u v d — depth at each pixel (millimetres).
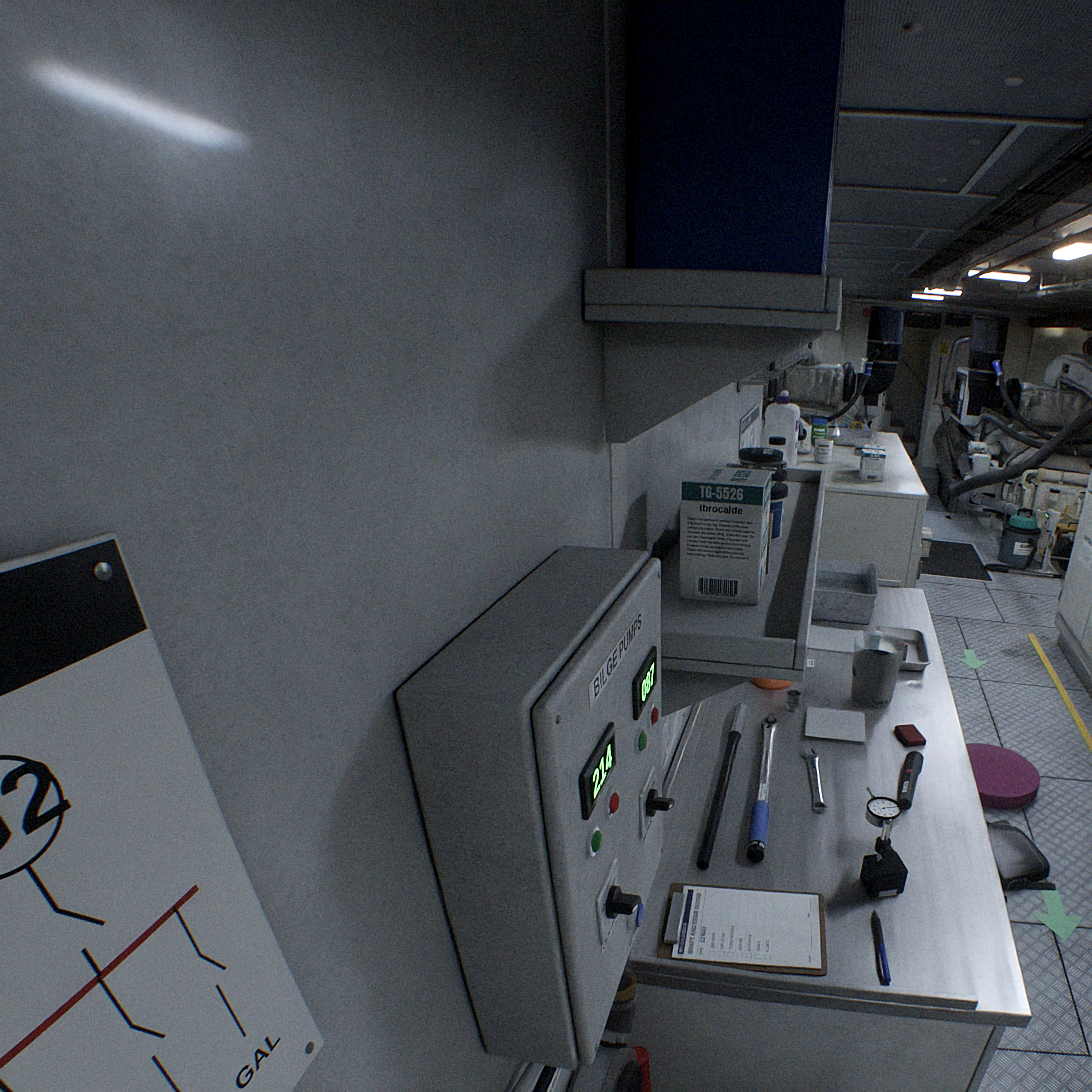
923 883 1154
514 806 409
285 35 245
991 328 6235
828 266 4692
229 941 260
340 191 284
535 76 441
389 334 336
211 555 247
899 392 10263
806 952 1010
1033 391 6393
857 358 8810
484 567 482
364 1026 378
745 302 573
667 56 590
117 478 206
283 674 295
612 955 578
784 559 1059
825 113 598
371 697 365
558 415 578
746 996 970
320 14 260
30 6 172
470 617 471
